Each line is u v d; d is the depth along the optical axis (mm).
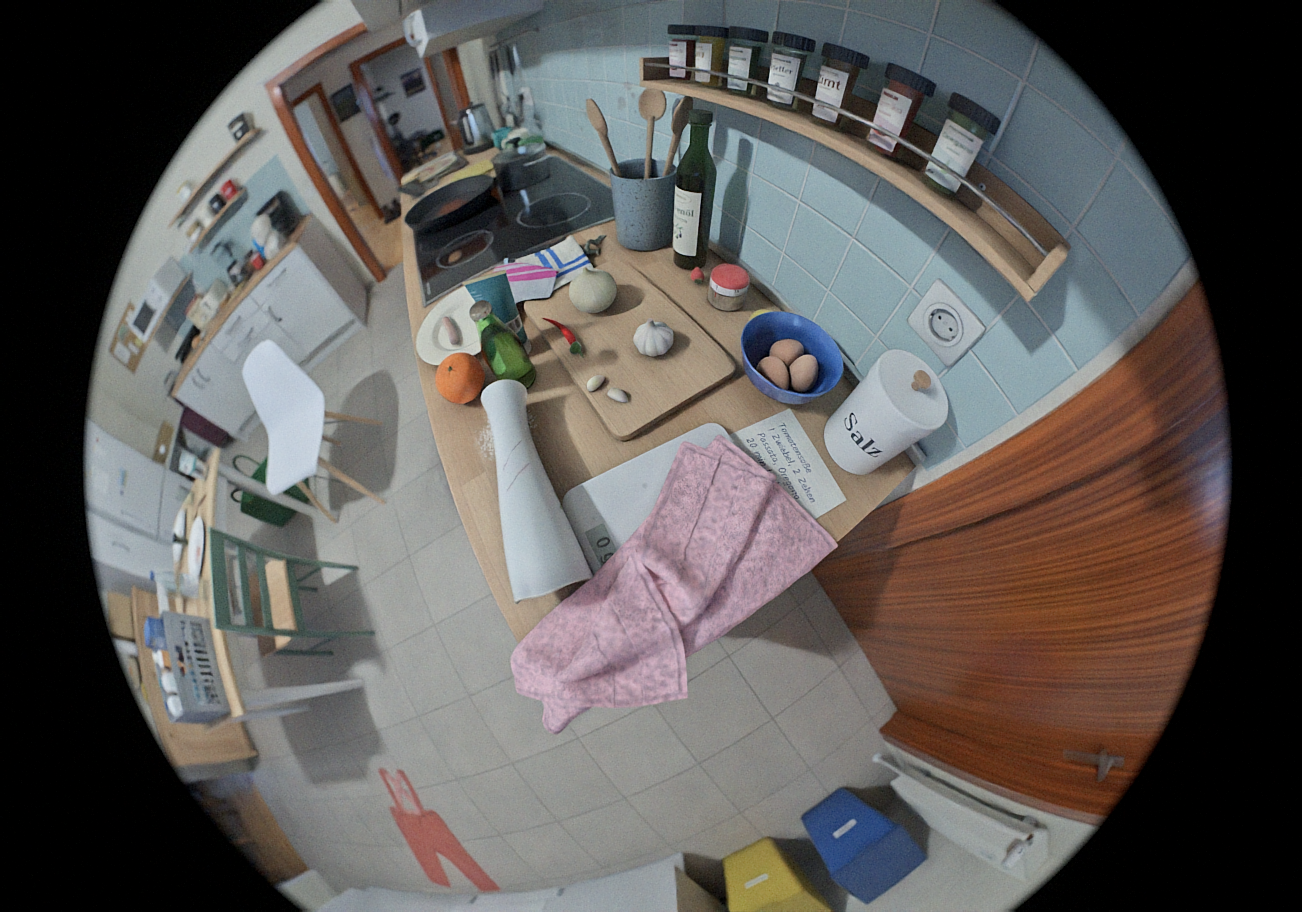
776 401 464
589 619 351
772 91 219
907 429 297
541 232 618
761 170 380
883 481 421
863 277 363
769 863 630
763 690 1079
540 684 324
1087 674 195
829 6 96
